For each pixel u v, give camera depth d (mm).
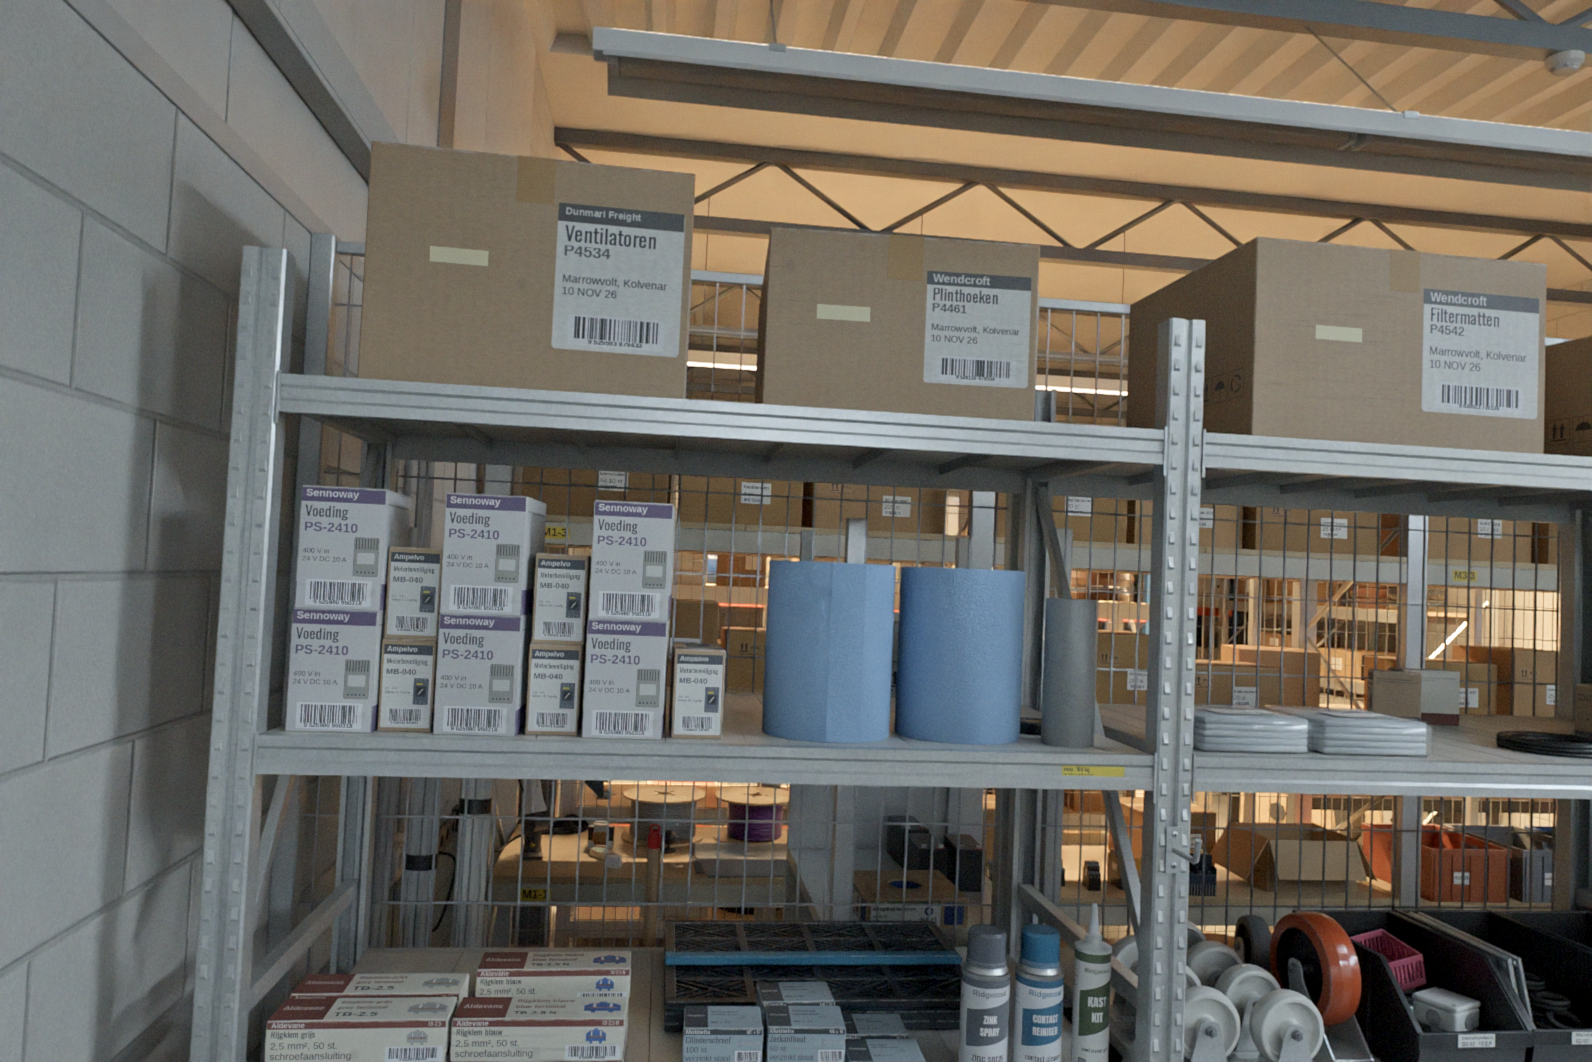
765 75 2586
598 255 1391
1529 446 1555
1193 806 4554
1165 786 1431
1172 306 1740
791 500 3920
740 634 3905
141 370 1332
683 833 4195
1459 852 4156
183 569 1476
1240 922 1838
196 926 1576
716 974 1703
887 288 1437
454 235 1362
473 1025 1344
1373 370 1523
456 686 1355
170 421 1416
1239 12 3229
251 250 1304
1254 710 1576
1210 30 4339
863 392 1430
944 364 1440
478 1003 1392
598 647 1379
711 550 3792
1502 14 4125
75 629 1211
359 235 2212
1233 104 2737
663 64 2555
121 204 1265
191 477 1487
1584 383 1653
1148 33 4348
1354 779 1472
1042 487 1995
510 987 1511
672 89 2669
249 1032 1811
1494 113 4855
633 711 1381
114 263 1256
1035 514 2036
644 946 2042
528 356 1372
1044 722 1501
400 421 1702
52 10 1109
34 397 1111
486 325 1365
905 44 4435
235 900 1278
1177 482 1448
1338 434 1511
